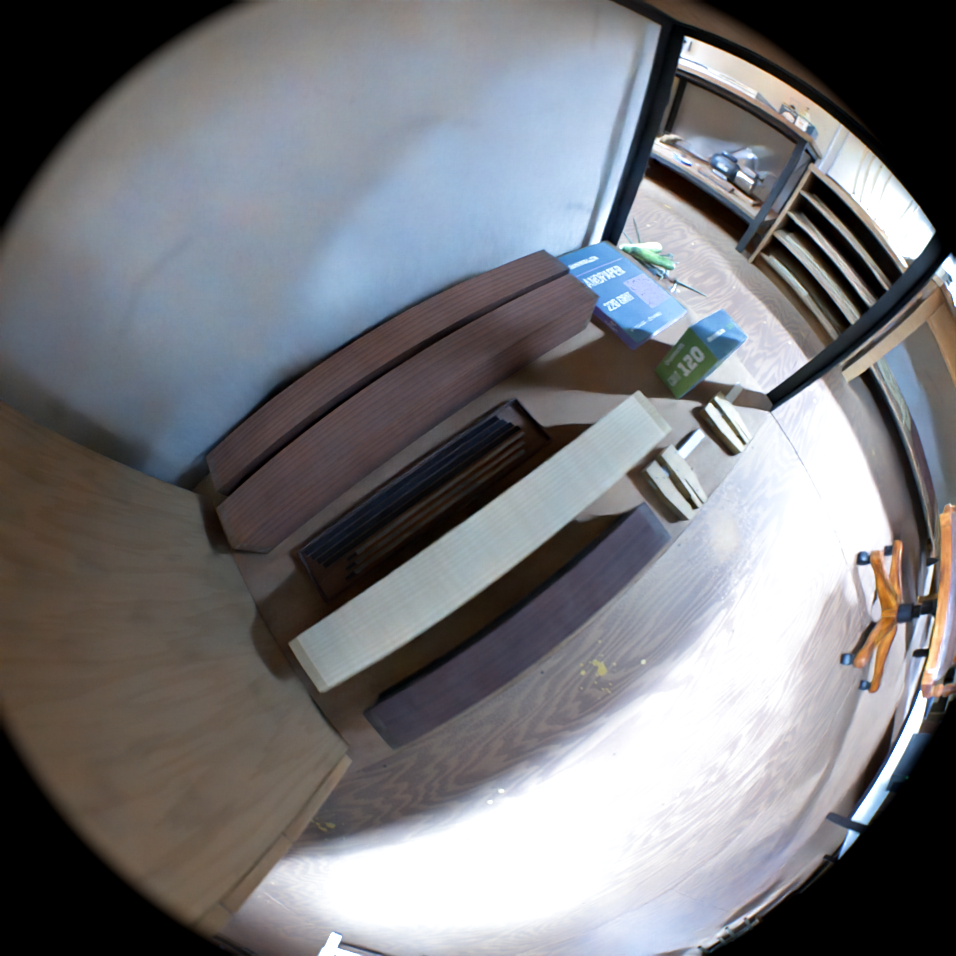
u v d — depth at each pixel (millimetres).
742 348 787
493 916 309
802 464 675
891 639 330
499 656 382
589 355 595
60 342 147
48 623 84
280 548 499
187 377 385
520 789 486
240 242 285
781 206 795
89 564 174
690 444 529
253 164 201
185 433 460
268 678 370
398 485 520
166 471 478
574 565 417
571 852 408
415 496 518
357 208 357
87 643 123
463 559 378
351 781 488
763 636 550
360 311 547
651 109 294
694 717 510
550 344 571
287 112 161
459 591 368
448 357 477
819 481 659
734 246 988
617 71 216
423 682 373
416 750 519
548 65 205
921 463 460
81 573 156
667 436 548
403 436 506
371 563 490
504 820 458
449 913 318
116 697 122
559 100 287
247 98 111
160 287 242
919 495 605
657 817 422
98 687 108
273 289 387
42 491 127
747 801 378
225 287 324
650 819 423
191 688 227
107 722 92
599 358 593
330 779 304
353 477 503
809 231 543
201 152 138
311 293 442
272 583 483
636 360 594
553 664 570
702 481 523
